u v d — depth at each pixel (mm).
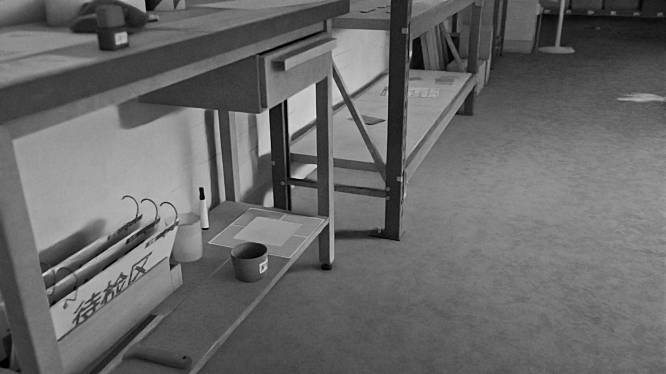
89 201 1438
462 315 1700
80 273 1189
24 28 1124
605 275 1894
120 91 909
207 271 1553
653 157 2910
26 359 815
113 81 818
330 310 1730
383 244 2103
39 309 800
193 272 1549
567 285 1841
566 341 1585
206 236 1738
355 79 3215
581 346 1565
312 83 1558
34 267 783
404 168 2067
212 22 1163
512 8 5502
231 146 1900
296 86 1463
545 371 1476
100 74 793
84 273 1204
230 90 1347
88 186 1429
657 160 2870
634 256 2005
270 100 1339
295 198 2490
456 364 1504
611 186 2574
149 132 1620
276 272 1544
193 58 990
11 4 1167
